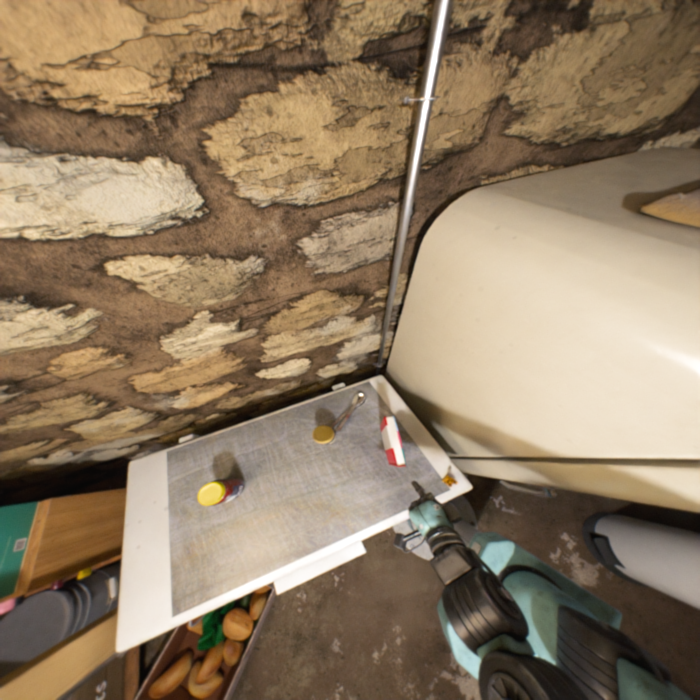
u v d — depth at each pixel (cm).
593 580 106.3
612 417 30.5
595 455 35.7
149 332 49.1
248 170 29.8
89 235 30.7
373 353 102.7
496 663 22.0
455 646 45.4
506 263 33.7
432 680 92.2
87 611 92.6
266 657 98.9
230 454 76.3
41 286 34.3
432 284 49.2
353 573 113.6
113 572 110.2
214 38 20.7
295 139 29.1
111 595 96.8
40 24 17.8
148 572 58.9
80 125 23.4
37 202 25.8
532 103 35.2
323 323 69.6
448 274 43.6
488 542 55.0
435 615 103.0
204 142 27.1
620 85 36.9
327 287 55.8
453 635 46.2
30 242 29.4
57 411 59.2
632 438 29.6
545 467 47.1
